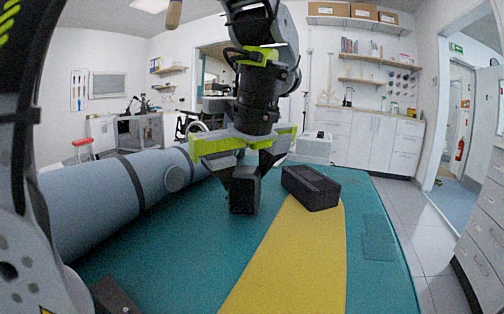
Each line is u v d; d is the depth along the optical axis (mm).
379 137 2086
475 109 1648
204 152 218
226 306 140
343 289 160
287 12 180
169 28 250
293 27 205
